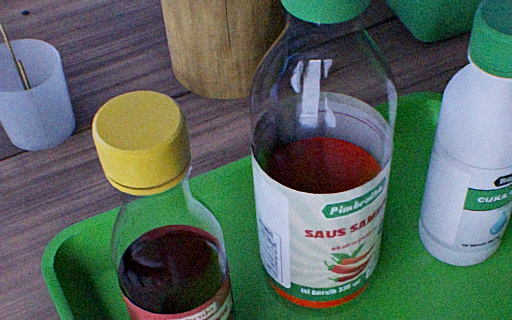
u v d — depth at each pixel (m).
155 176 0.273
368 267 0.388
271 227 0.361
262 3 0.468
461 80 0.349
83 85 0.528
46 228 0.456
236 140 0.495
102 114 0.274
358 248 0.365
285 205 0.339
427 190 0.405
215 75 0.501
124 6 0.578
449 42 0.547
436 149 0.379
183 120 0.272
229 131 0.500
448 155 0.369
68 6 0.579
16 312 0.423
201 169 0.481
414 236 0.443
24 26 0.567
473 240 0.406
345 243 0.357
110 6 0.578
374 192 0.339
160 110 0.275
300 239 0.354
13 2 0.584
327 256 0.362
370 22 0.562
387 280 0.425
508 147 0.351
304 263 0.368
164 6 0.483
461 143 0.357
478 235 0.403
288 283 0.388
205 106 0.514
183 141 0.274
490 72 0.328
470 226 0.397
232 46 0.483
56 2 0.583
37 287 0.432
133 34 0.559
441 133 0.368
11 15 0.574
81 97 0.521
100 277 0.430
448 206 0.392
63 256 0.426
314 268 0.370
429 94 0.487
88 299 0.421
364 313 0.413
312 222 0.342
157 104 0.276
